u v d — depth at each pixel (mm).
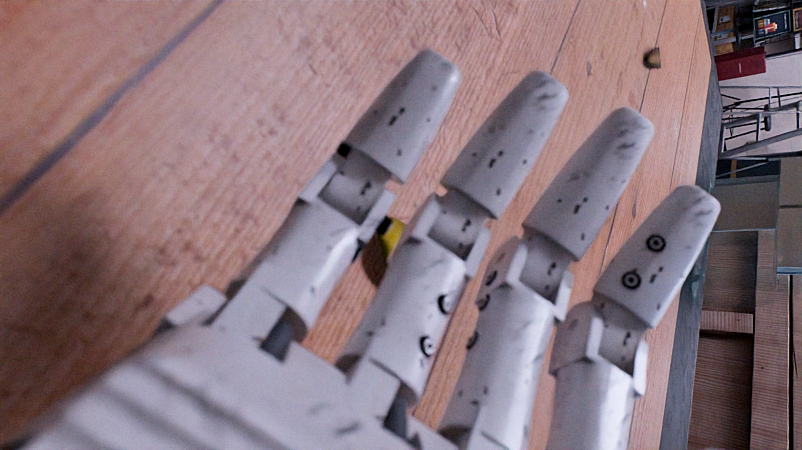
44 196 105
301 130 158
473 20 239
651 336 465
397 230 183
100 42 114
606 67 389
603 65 384
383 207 91
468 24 236
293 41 156
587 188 102
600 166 102
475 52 240
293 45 156
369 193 91
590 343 97
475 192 97
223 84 138
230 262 137
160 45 125
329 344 164
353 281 173
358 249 86
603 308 104
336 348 166
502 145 98
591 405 90
